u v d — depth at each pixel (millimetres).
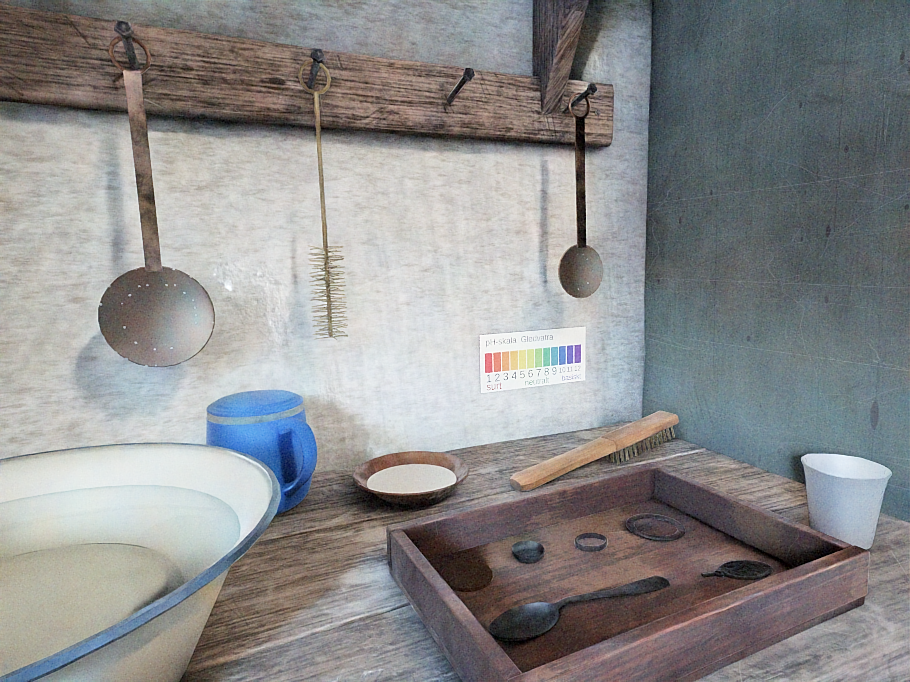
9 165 471
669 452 622
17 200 476
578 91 648
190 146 520
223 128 528
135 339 475
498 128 614
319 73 536
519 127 624
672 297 695
